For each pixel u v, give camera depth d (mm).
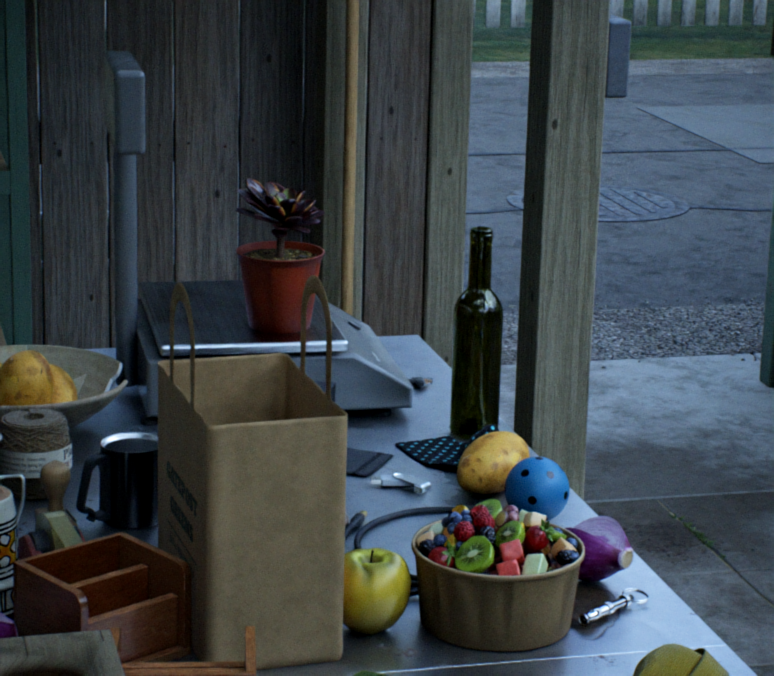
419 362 2873
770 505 4993
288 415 2056
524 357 3178
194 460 1885
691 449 5382
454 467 2434
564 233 3089
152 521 2237
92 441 2511
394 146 4632
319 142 4479
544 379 3142
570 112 3041
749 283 7115
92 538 2205
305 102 4557
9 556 1981
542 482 2250
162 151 4506
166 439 1994
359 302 4548
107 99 2637
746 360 6196
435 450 2499
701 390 5889
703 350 6291
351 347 2622
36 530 2092
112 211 4514
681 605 2072
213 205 4565
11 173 3978
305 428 1853
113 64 2564
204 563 1866
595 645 1973
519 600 1934
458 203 4691
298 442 1854
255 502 1856
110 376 2572
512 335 6397
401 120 4620
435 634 1980
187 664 1773
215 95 4503
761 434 5518
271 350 2558
